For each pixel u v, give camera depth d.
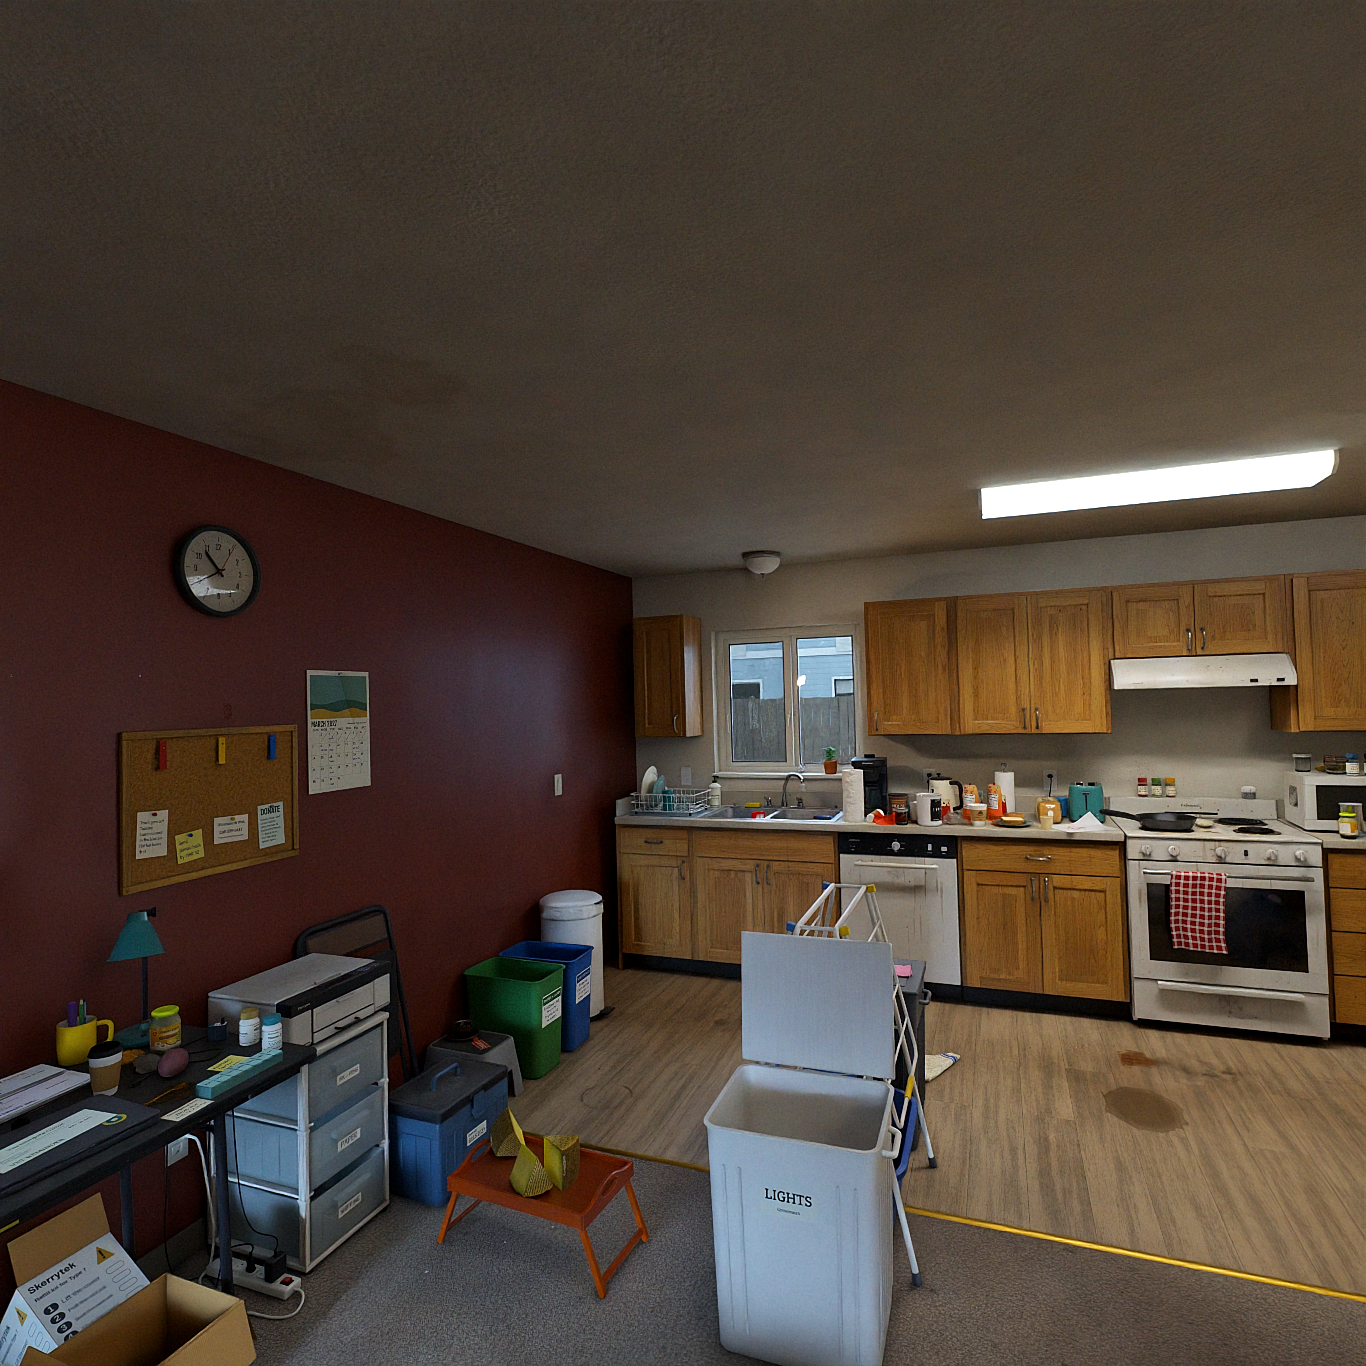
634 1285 2.201
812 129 1.192
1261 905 4.085
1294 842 3.568
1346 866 3.526
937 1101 3.153
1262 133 1.226
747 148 1.230
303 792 2.821
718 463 2.866
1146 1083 3.254
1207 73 1.103
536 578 4.318
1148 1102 3.102
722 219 1.410
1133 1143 2.827
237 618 2.598
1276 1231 2.353
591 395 2.201
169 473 2.399
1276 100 1.157
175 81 1.071
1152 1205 2.485
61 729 2.097
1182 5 0.992
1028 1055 3.532
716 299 1.691
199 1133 2.415
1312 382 2.241
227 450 2.585
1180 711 4.294
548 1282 2.221
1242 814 4.130
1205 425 2.586
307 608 2.865
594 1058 3.613
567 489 3.162
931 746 4.748
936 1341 1.984
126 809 2.230
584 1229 2.174
